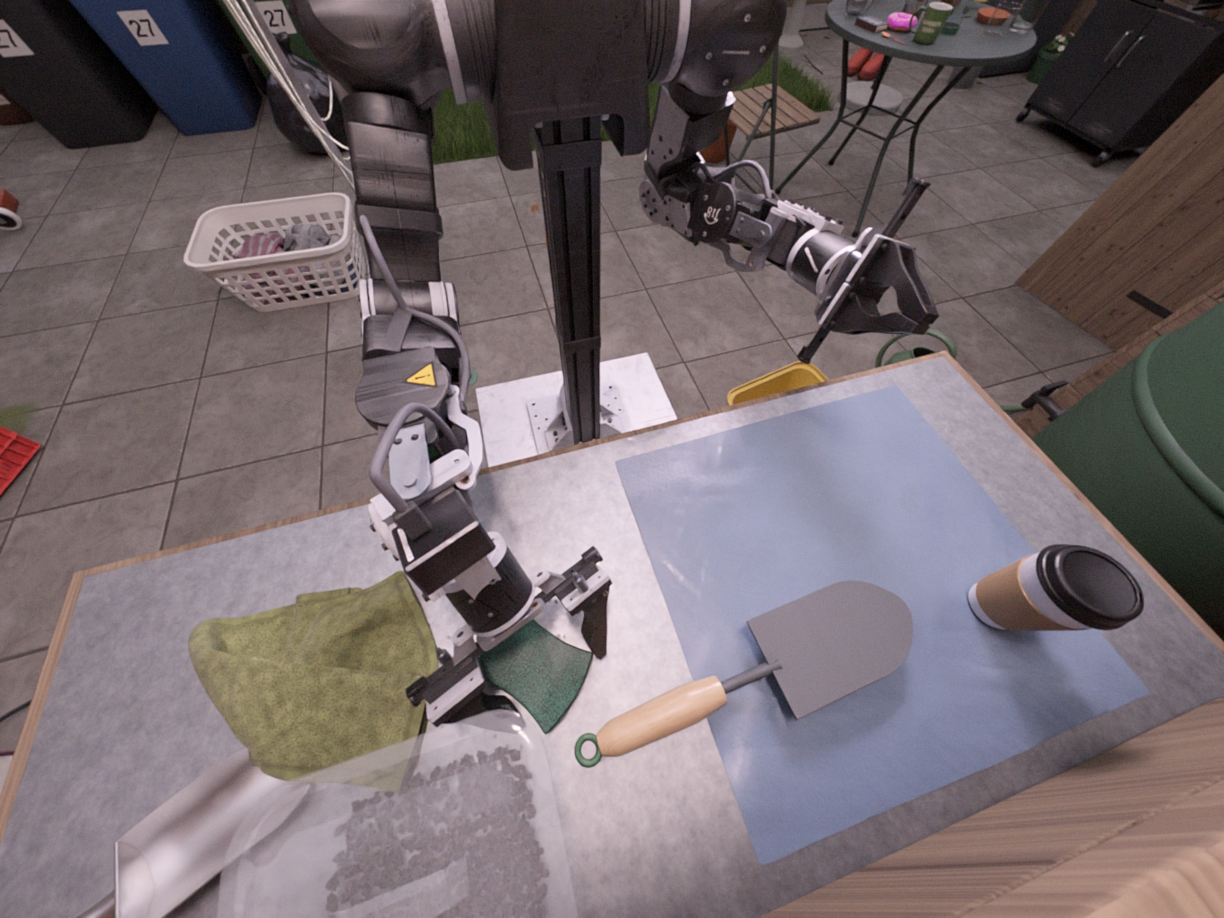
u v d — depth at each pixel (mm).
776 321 1843
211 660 349
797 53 3416
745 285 1963
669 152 520
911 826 335
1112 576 331
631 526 459
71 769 346
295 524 455
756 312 1869
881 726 368
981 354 1760
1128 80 2329
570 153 439
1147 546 764
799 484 486
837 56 3396
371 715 348
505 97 363
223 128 2603
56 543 1301
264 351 1711
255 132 2628
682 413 1585
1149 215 1546
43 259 1982
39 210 2179
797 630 378
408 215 366
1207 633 414
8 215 2031
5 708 1083
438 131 2524
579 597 344
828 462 502
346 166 950
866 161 2555
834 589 396
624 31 347
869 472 495
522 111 373
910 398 554
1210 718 354
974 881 267
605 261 2035
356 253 1841
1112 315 1729
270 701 338
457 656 322
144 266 1966
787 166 2513
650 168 570
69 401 1573
